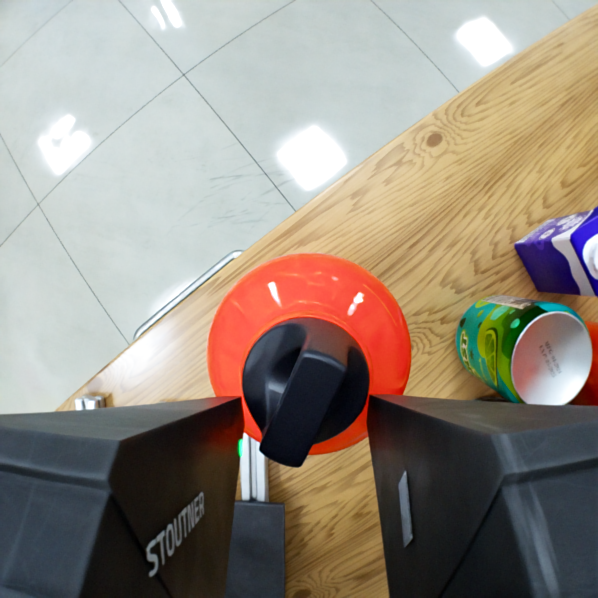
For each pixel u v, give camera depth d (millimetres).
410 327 355
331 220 354
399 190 350
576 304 347
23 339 1310
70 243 1286
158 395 367
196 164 1257
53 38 1260
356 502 364
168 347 365
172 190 1263
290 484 365
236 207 1257
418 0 1198
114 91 1259
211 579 74
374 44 1214
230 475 104
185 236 1267
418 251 352
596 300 345
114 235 1278
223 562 87
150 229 1272
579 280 266
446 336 354
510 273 349
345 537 366
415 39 1207
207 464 80
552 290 317
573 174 341
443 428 57
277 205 1251
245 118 1244
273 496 367
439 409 72
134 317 1286
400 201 351
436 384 356
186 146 1256
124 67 1254
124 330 1289
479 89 342
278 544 341
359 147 1233
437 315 353
